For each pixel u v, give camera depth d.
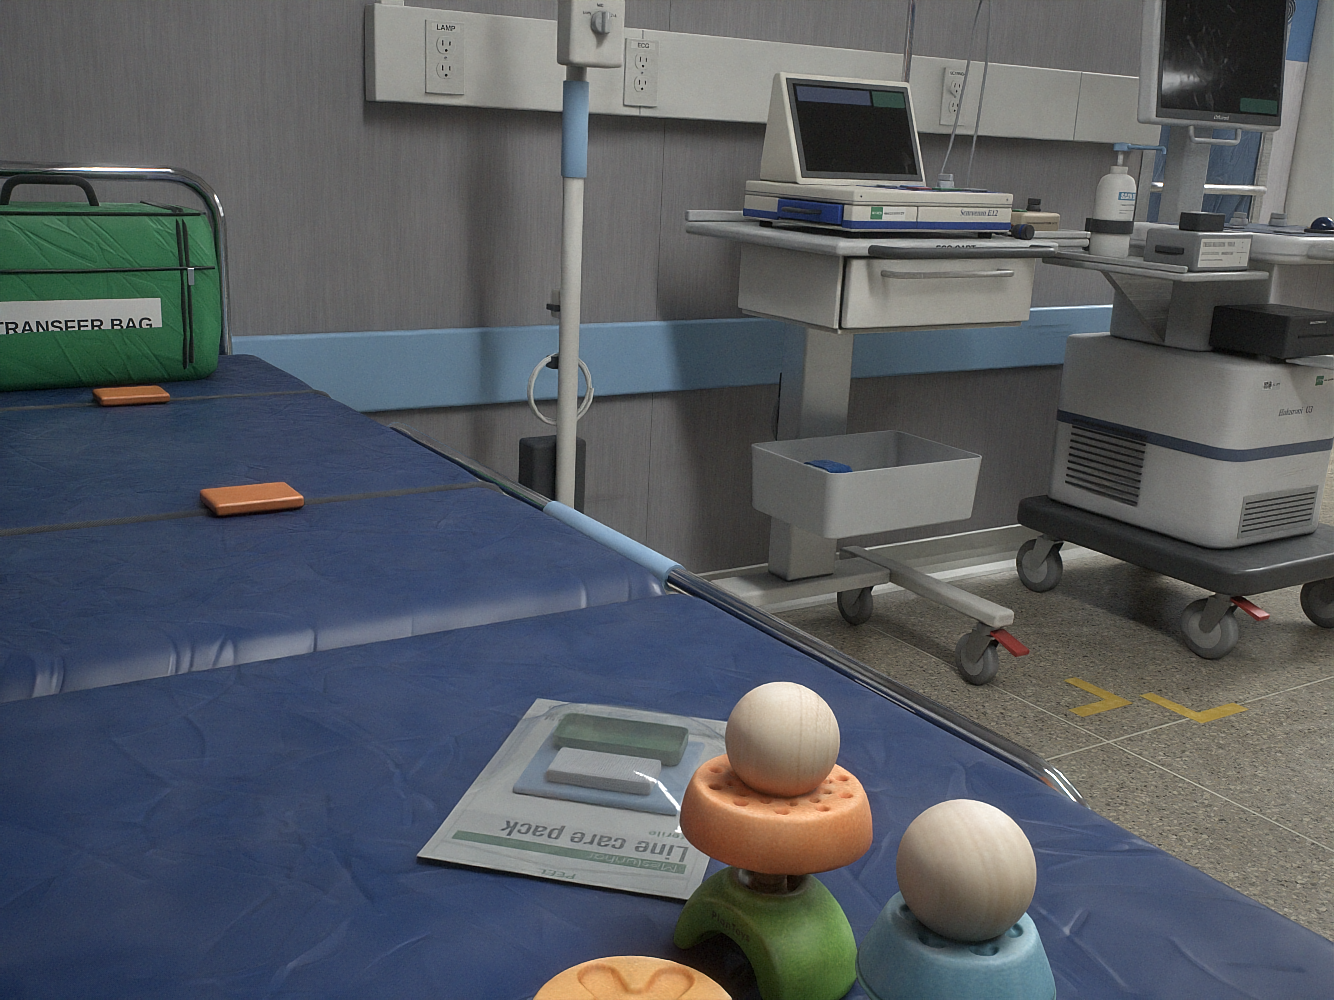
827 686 0.875
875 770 0.759
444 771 0.735
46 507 1.189
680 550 2.801
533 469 2.172
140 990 0.538
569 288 2.090
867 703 0.852
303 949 0.570
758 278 2.320
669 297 2.633
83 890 0.607
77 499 1.216
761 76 2.560
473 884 0.625
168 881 0.617
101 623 0.923
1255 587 2.666
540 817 0.685
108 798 0.688
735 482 2.834
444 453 1.637
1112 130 3.103
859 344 2.890
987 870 0.439
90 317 1.677
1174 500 2.826
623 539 1.300
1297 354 2.709
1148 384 2.849
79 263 1.658
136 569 1.035
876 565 2.744
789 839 0.522
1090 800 2.137
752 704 0.542
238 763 0.732
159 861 0.633
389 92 2.190
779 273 2.268
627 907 0.612
